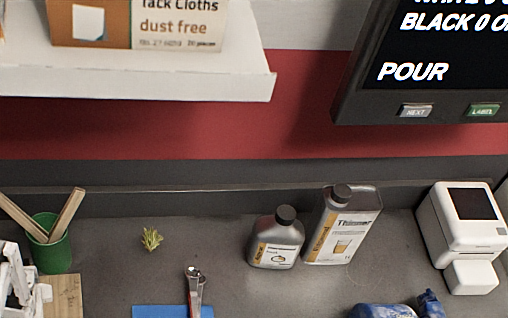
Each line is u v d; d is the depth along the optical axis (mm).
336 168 1165
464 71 820
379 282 1169
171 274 1102
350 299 1136
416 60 788
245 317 1077
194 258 1130
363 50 767
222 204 1166
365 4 852
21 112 924
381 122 887
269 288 1120
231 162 1099
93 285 1063
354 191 1052
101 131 982
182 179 1120
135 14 614
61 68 597
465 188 1232
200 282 1103
